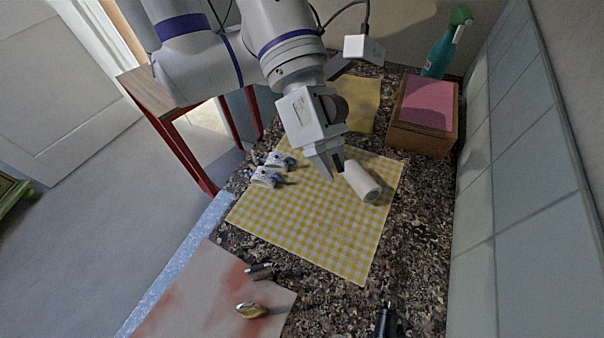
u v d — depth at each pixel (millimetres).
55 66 1470
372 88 825
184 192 1618
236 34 412
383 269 481
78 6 1495
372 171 623
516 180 359
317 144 324
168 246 1401
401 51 886
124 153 1836
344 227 534
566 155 282
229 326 428
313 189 593
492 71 597
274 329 424
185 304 449
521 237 310
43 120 1504
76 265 1346
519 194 342
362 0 279
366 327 424
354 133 705
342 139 388
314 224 538
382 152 661
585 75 308
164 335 421
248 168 636
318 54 322
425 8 756
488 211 406
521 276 289
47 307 1224
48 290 1272
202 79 395
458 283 425
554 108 329
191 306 447
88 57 1603
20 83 1357
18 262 1361
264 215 554
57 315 1203
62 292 1265
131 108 1968
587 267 217
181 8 359
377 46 296
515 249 314
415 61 893
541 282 259
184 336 420
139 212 1535
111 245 1410
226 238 524
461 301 397
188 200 1581
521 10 547
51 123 1545
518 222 325
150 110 777
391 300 448
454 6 723
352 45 264
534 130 356
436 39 810
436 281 466
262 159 630
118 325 1173
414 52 870
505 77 513
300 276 476
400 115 616
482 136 529
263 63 331
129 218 1511
